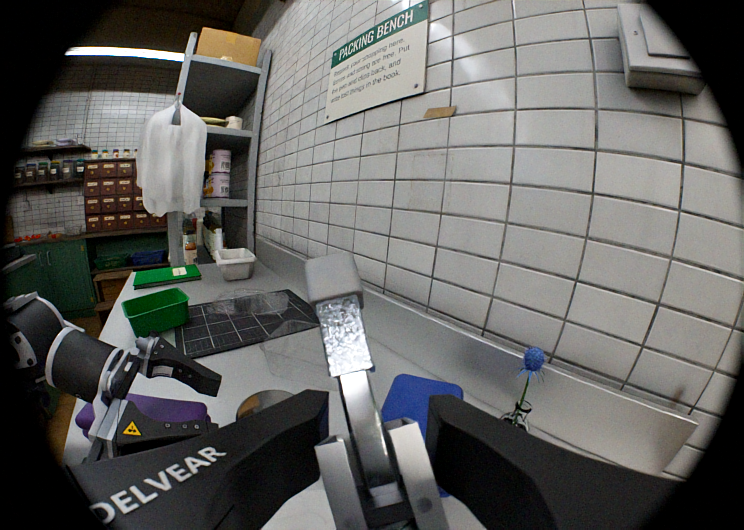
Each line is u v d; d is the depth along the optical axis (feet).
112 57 3.669
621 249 0.616
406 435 0.198
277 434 0.167
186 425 0.445
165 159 2.084
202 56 2.050
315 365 1.155
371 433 0.227
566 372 0.714
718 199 0.326
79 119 3.772
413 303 1.345
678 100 0.355
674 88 0.340
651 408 0.455
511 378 0.863
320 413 0.225
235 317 1.484
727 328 0.314
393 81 1.227
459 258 1.114
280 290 2.058
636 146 0.518
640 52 0.340
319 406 0.230
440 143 1.103
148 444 0.370
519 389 0.837
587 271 0.715
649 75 0.365
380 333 1.413
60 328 0.360
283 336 1.376
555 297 0.811
